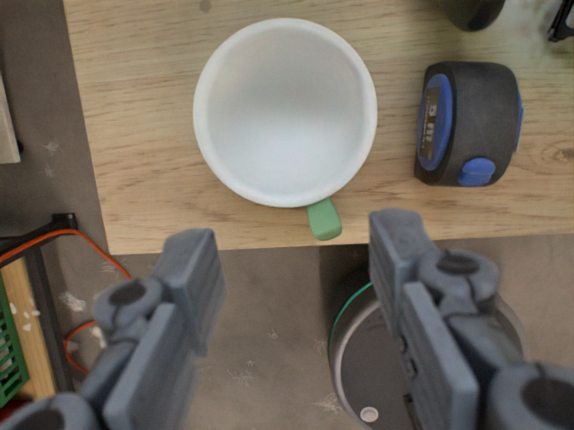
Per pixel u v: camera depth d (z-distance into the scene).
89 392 0.063
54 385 1.185
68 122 1.173
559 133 0.256
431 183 0.229
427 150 0.225
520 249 1.204
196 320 0.092
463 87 0.195
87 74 0.261
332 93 0.240
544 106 0.252
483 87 0.194
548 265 1.212
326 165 0.238
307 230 0.281
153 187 0.279
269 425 1.420
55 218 1.242
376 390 1.058
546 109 0.252
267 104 0.254
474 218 0.273
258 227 0.283
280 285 1.275
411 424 1.079
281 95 0.252
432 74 0.232
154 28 0.252
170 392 0.074
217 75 0.205
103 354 0.071
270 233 0.283
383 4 0.241
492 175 0.206
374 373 1.045
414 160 0.265
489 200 0.269
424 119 0.234
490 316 0.076
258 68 0.236
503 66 0.203
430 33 0.244
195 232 0.106
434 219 0.275
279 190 0.226
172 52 0.255
